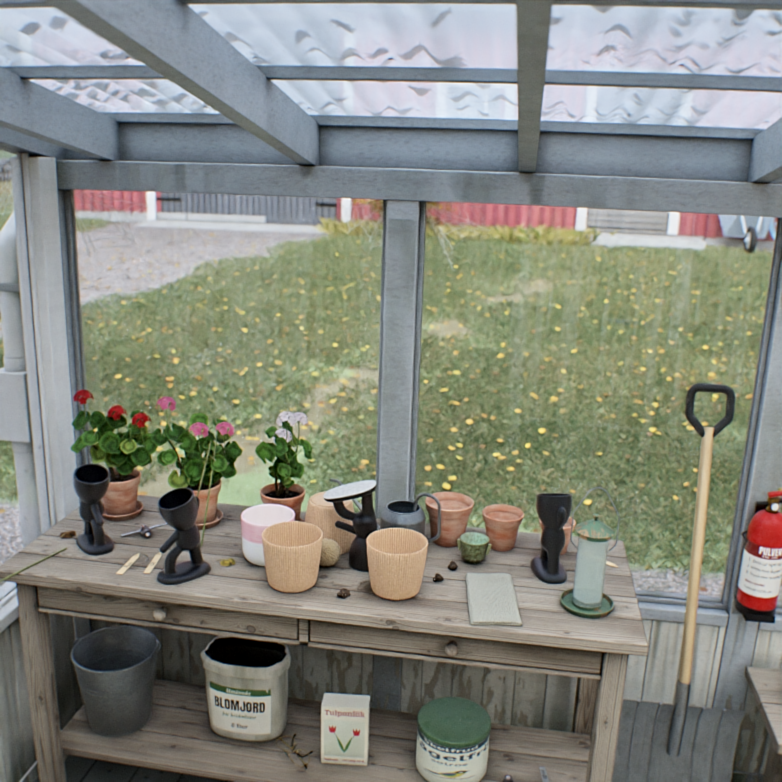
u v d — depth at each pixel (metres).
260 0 1.320
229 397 6.097
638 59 1.640
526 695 2.582
